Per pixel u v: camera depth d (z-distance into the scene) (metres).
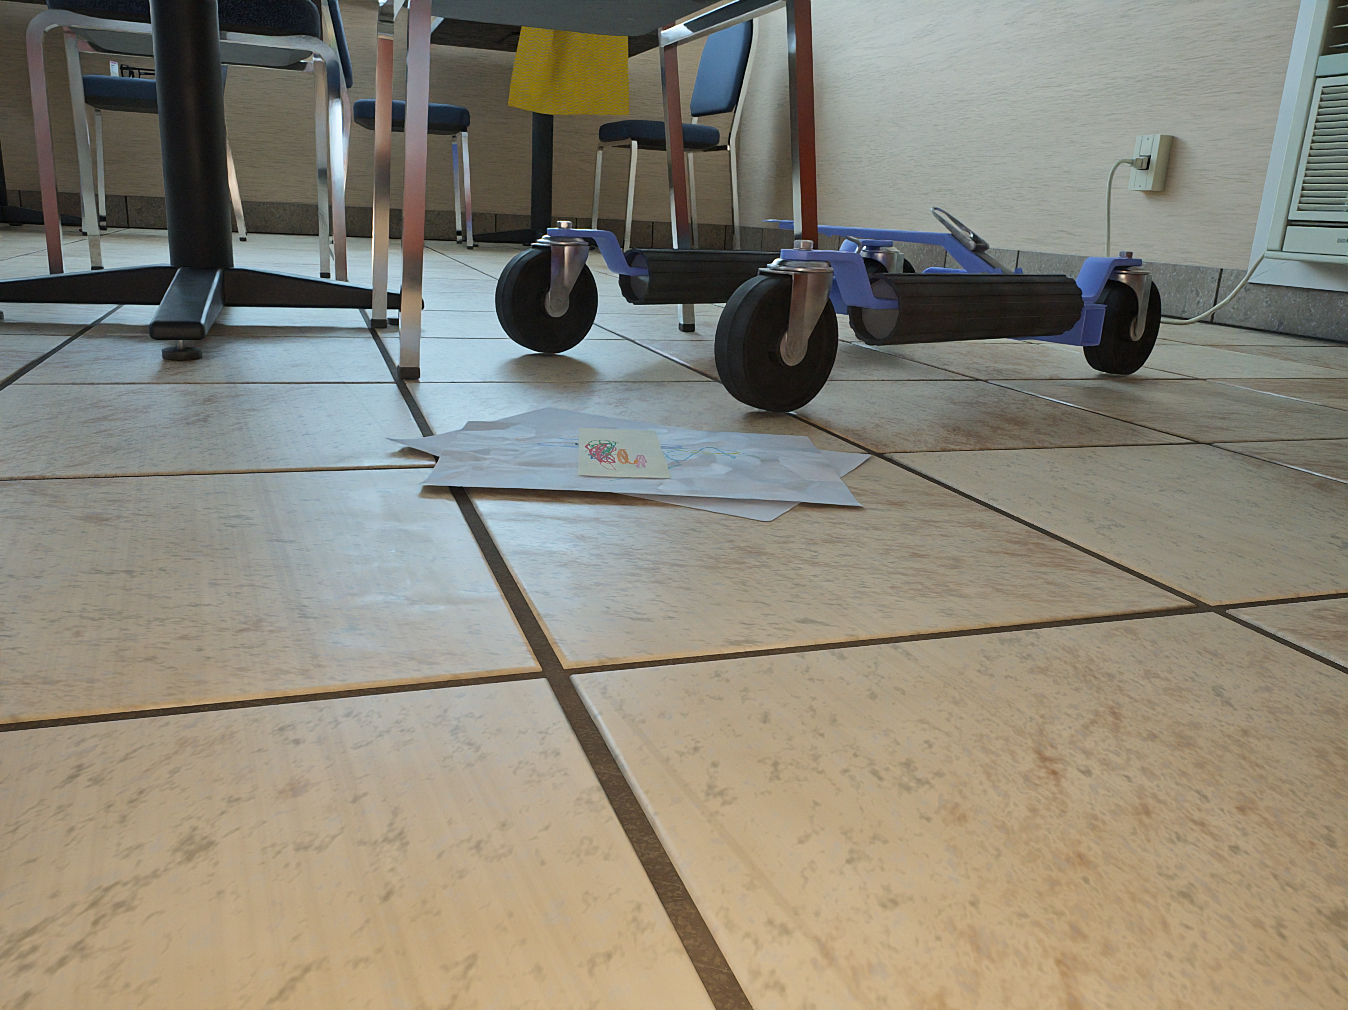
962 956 0.262
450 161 4.097
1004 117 2.795
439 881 0.280
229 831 0.296
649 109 4.295
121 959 0.246
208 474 0.664
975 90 2.908
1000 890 0.289
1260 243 2.049
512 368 1.132
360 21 3.860
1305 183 1.874
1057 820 0.324
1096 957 0.264
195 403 0.865
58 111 3.630
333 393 0.940
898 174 3.298
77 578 0.476
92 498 0.595
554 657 0.425
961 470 0.775
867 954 0.261
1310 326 1.965
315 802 0.313
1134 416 1.043
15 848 0.284
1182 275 2.244
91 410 0.818
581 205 4.312
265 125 3.851
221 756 0.335
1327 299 1.930
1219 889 0.294
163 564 0.499
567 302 1.227
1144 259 2.354
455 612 0.461
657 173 4.379
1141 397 1.166
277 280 1.367
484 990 0.242
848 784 0.338
